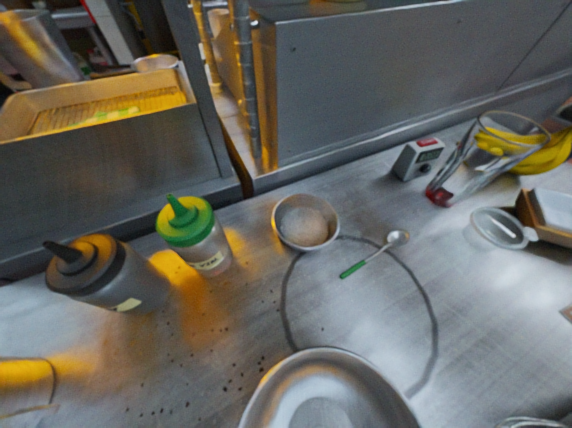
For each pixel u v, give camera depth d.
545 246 0.359
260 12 0.266
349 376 0.241
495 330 0.283
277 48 0.257
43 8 1.361
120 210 0.379
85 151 0.288
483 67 0.473
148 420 0.230
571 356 0.266
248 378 0.252
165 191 0.397
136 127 0.293
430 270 0.333
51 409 0.198
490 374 0.255
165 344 0.272
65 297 0.307
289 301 0.304
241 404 0.238
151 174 0.358
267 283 0.320
